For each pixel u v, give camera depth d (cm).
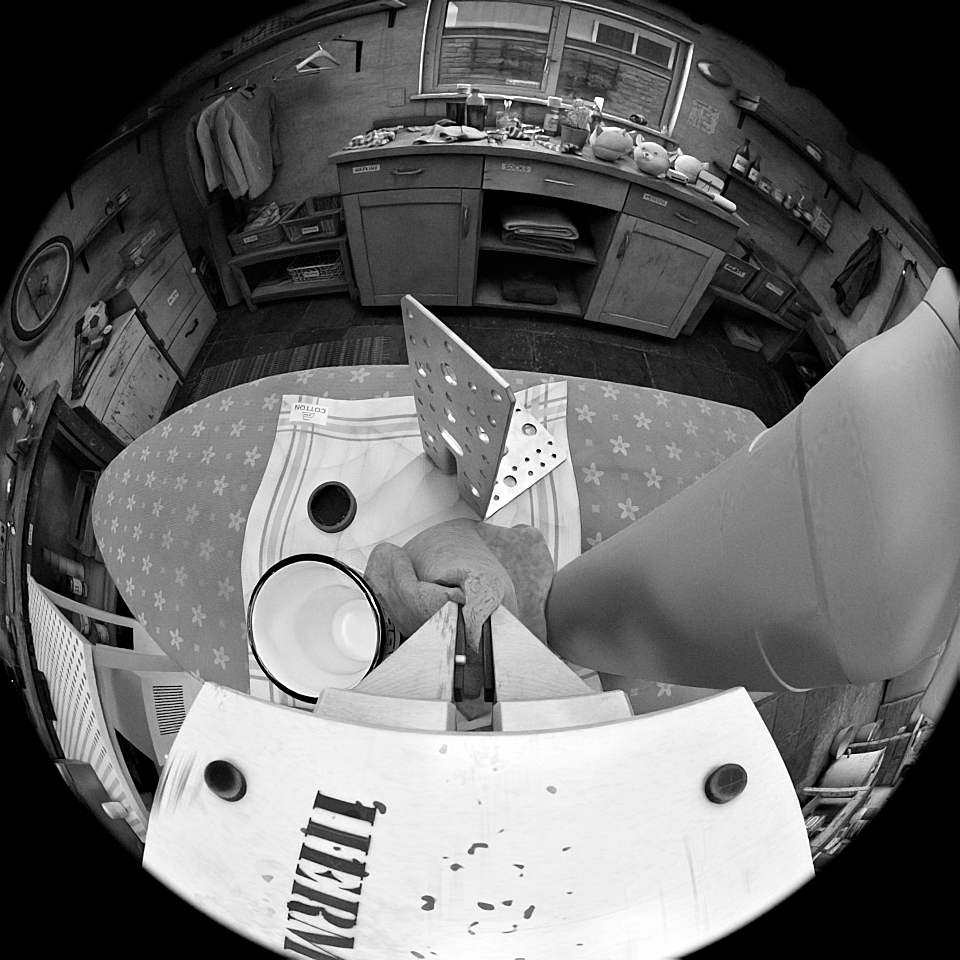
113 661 28.9
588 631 17.8
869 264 56.1
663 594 11.2
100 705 18.2
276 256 128.4
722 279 131.9
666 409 36.8
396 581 15.9
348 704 5.4
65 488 69.3
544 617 25.0
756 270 118.1
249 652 23.7
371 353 147.6
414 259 125.3
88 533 68.7
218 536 27.5
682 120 71.6
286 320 156.0
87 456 88.0
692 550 10.0
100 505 26.2
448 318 159.4
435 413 23.1
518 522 30.4
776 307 135.1
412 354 20.1
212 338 151.0
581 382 37.1
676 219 93.6
